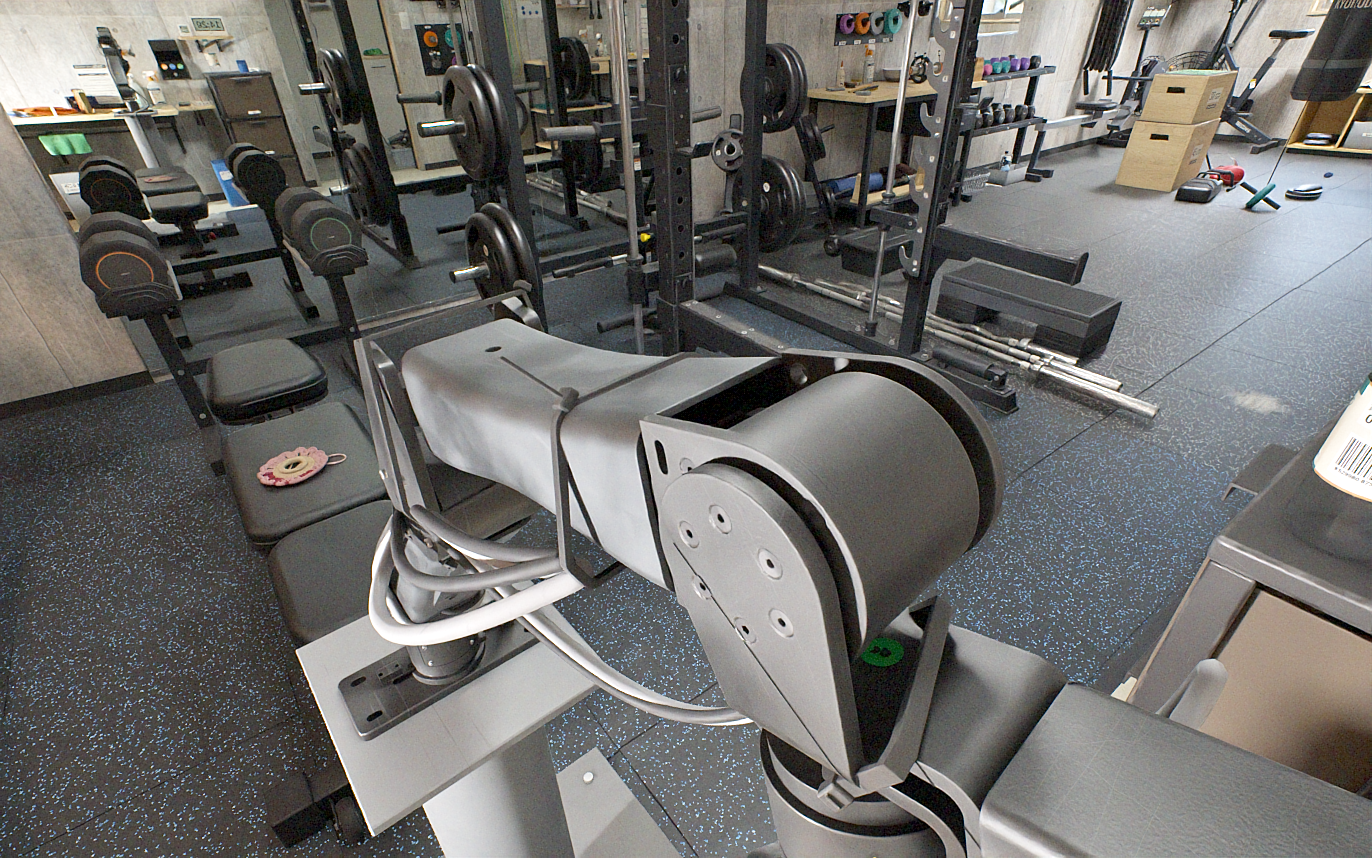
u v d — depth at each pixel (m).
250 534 1.252
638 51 2.568
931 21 4.580
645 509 0.167
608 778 1.291
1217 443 2.214
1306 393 2.471
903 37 4.485
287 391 1.749
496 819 0.693
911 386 0.158
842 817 0.163
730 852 1.184
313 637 1.036
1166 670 0.605
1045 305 2.746
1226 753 0.129
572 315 3.258
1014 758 0.137
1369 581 0.487
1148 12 5.723
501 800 0.682
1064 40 5.621
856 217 4.234
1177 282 3.445
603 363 0.237
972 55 2.095
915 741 0.134
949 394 0.151
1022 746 0.139
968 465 0.145
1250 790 0.122
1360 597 0.475
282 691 1.490
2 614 1.710
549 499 0.213
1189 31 6.486
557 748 1.360
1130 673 0.797
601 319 3.208
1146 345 2.841
